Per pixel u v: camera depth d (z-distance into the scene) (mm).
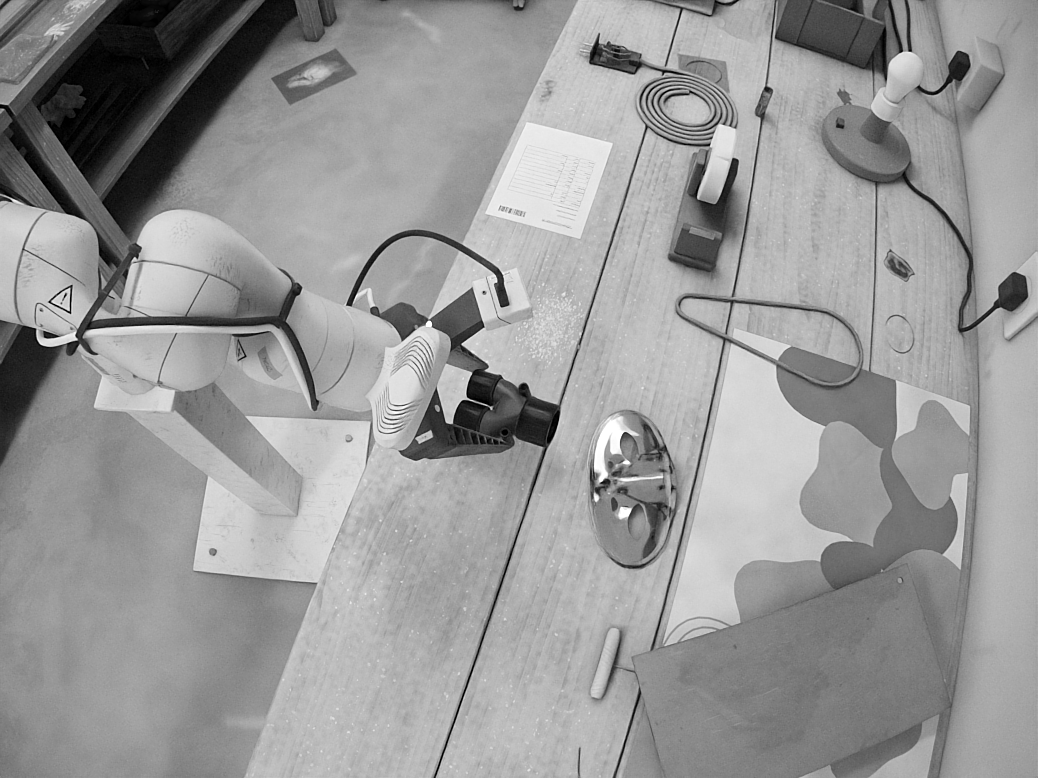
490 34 2335
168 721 1357
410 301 1837
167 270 339
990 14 880
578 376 754
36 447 1633
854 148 888
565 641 634
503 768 581
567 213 850
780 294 805
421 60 2267
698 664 593
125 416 1680
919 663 586
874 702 571
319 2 2262
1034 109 720
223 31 1925
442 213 1967
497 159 2061
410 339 473
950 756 561
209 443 1087
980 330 787
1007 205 767
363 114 2147
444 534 677
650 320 786
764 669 590
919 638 597
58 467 1611
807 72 994
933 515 685
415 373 463
